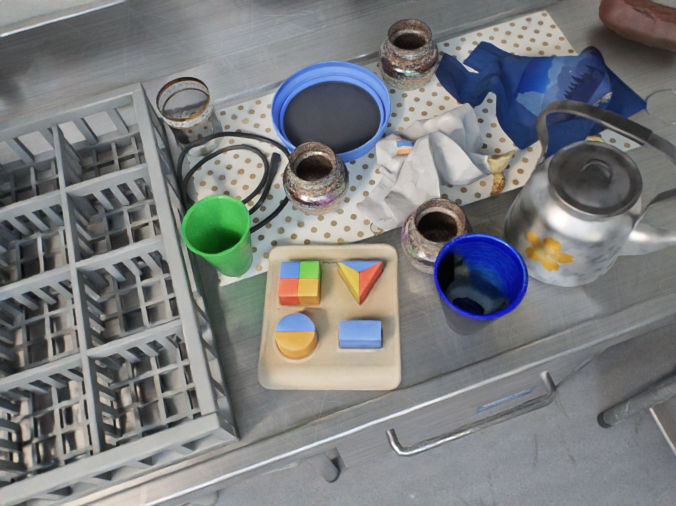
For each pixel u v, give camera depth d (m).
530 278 0.736
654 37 0.864
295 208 0.805
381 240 0.775
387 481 1.437
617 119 0.546
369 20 0.944
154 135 0.762
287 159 0.843
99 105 0.791
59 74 0.852
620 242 0.640
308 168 0.813
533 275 0.713
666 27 0.851
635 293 0.718
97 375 0.662
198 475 0.644
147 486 0.642
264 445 0.654
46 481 0.567
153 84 0.912
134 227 0.791
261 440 0.658
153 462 0.642
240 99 0.902
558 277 0.692
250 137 0.851
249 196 0.810
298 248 0.754
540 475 1.421
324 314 0.716
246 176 0.834
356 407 0.667
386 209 0.789
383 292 0.727
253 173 0.836
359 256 0.753
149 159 0.736
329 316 0.715
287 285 0.713
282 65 0.912
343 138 0.848
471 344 0.703
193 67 0.923
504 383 0.707
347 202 0.804
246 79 0.904
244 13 0.867
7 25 0.778
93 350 0.640
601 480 1.407
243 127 0.875
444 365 0.693
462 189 0.801
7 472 0.653
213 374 0.682
